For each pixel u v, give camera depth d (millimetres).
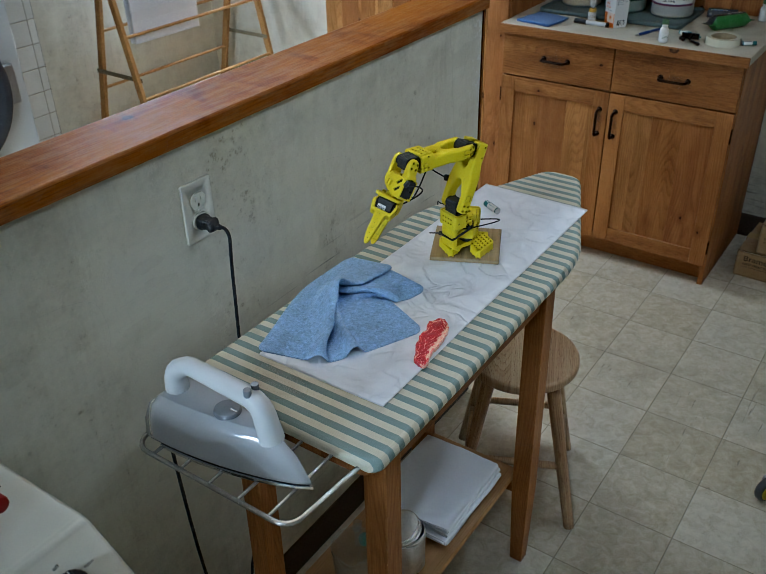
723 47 2880
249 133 1543
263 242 1667
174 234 1458
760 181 3487
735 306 3159
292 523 1167
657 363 2871
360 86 1790
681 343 2966
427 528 1878
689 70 2935
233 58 4882
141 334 1460
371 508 1400
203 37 4812
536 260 1730
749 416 2635
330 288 1569
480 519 1939
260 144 1577
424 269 1701
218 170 1503
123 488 1534
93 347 1378
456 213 1658
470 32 2117
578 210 1911
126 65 4425
